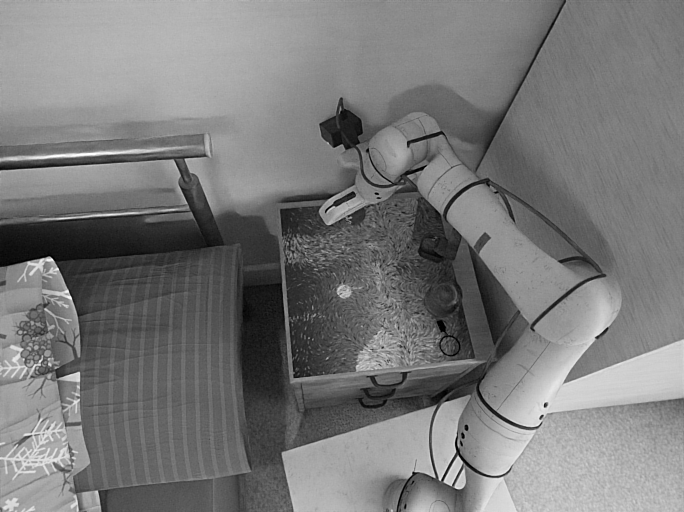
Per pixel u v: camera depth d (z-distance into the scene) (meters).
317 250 1.063
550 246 0.811
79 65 0.753
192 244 1.329
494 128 1.017
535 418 0.618
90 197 1.073
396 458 1.060
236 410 0.881
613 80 0.626
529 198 0.867
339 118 0.874
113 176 1.014
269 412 1.438
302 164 1.051
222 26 0.718
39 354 0.772
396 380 1.131
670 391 1.173
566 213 0.756
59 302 0.831
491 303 1.080
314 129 0.951
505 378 0.634
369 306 1.012
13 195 1.035
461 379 1.338
